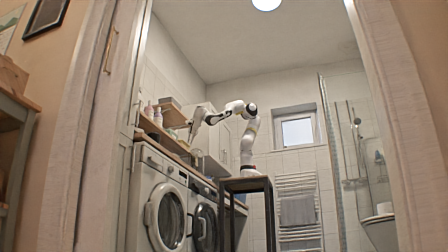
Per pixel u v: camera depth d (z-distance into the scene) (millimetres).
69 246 988
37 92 1348
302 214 3436
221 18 3501
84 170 1146
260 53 4080
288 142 4206
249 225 3692
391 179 837
